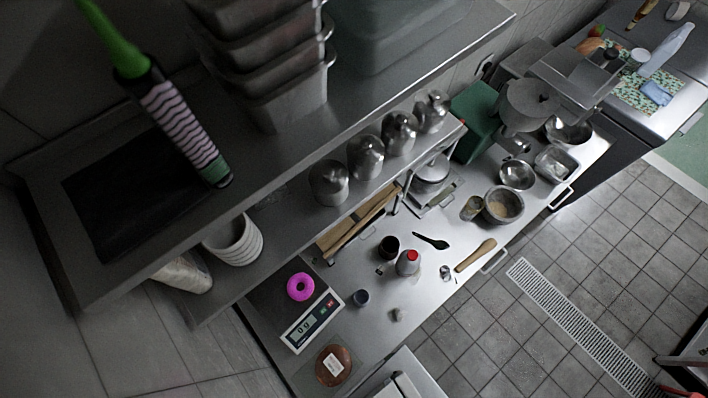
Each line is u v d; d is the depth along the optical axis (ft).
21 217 1.698
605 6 7.083
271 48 1.362
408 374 4.018
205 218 1.636
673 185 8.025
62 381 1.258
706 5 5.900
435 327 6.820
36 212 1.845
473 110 4.598
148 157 1.771
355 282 4.494
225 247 2.383
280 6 1.250
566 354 6.553
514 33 4.924
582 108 4.372
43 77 1.528
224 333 3.353
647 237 7.502
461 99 4.684
